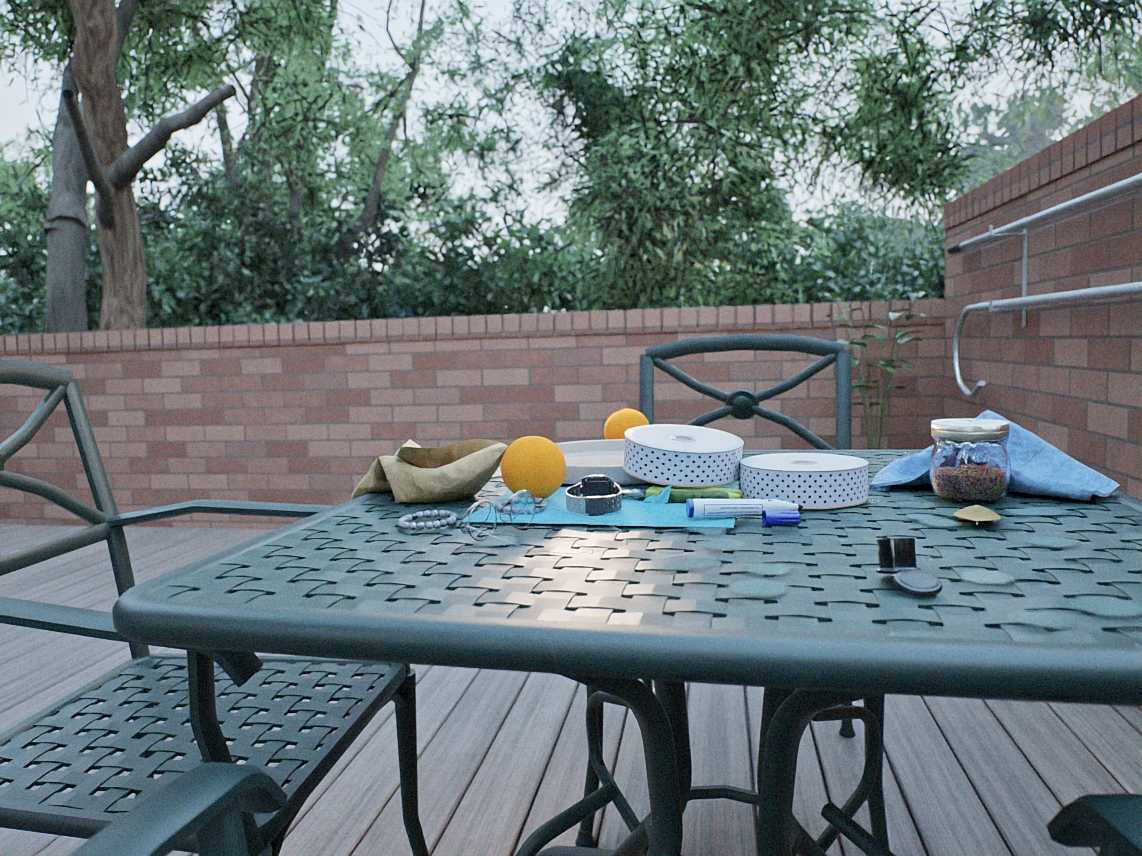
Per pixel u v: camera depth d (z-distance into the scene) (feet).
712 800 5.323
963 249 10.188
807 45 16.462
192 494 14.179
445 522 2.745
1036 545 2.290
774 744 2.821
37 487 3.891
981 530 2.501
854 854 4.688
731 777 5.599
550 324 12.735
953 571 2.085
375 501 3.286
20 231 25.238
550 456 3.060
